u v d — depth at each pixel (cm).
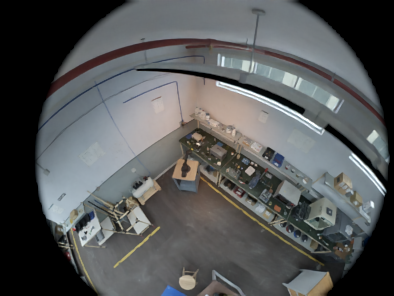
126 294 101.6
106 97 108.3
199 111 244.8
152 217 233.4
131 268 148.7
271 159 188.1
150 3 8.3
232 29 38.7
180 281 125.6
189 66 35.5
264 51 87.2
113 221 190.8
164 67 44.2
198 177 291.0
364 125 61.9
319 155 135.6
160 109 197.4
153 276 148.2
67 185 97.7
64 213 94.8
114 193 197.9
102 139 133.5
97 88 89.8
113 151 160.2
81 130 97.6
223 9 15.2
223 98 205.8
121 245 177.5
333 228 119.4
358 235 101.8
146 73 134.8
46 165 58.0
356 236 107.1
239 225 232.7
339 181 106.6
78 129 92.9
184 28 37.0
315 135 126.5
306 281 97.8
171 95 197.5
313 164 151.0
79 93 72.8
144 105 166.7
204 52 156.7
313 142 134.0
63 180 89.5
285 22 14.7
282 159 187.8
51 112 48.1
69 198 104.1
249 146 205.2
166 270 162.0
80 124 92.9
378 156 9.7
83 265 105.1
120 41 30.0
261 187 210.4
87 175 130.1
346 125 15.2
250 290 136.7
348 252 91.7
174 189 283.0
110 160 162.0
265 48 101.6
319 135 121.6
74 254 111.3
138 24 17.9
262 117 176.2
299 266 154.2
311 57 50.9
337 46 11.5
